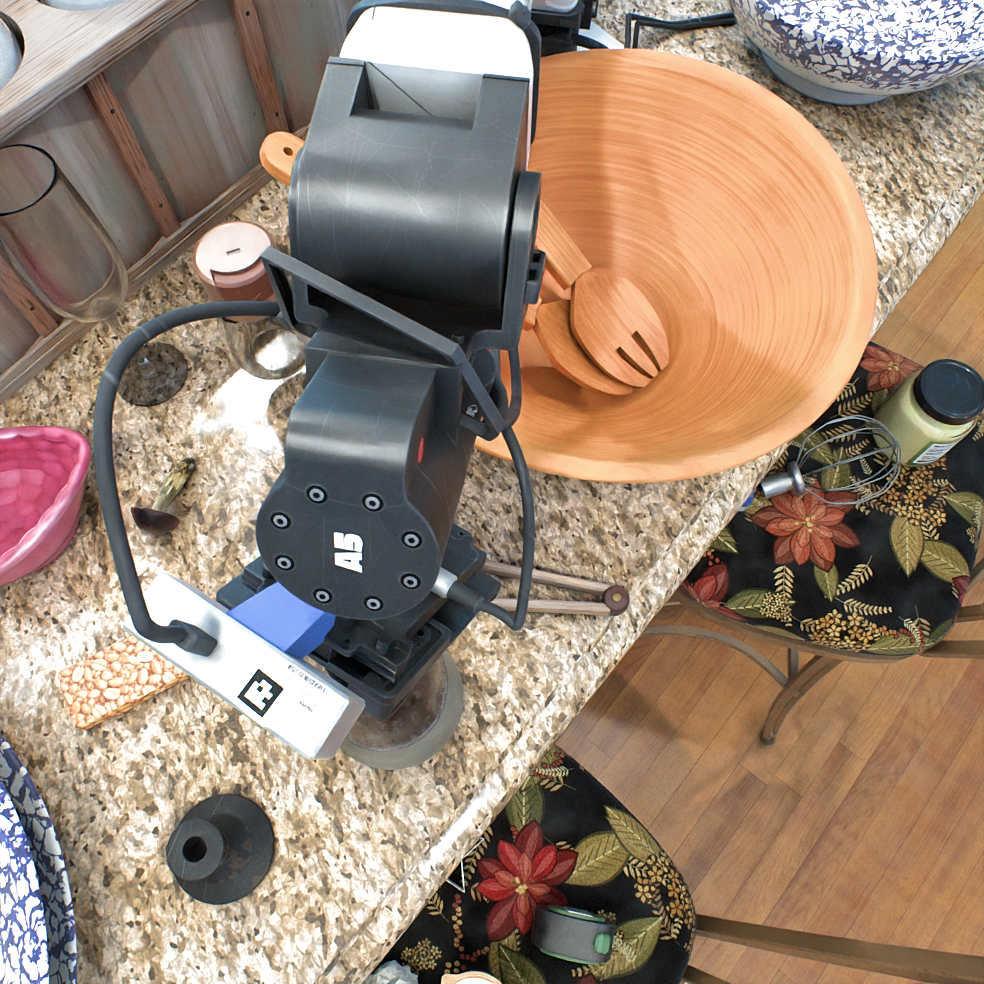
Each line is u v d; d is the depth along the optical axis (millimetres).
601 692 1462
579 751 1424
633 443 548
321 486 237
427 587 254
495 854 796
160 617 304
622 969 759
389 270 267
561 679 566
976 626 1508
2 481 604
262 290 556
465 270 262
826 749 1425
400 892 520
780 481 913
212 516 610
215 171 679
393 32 269
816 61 668
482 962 761
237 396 648
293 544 251
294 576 258
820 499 921
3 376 631
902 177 736
